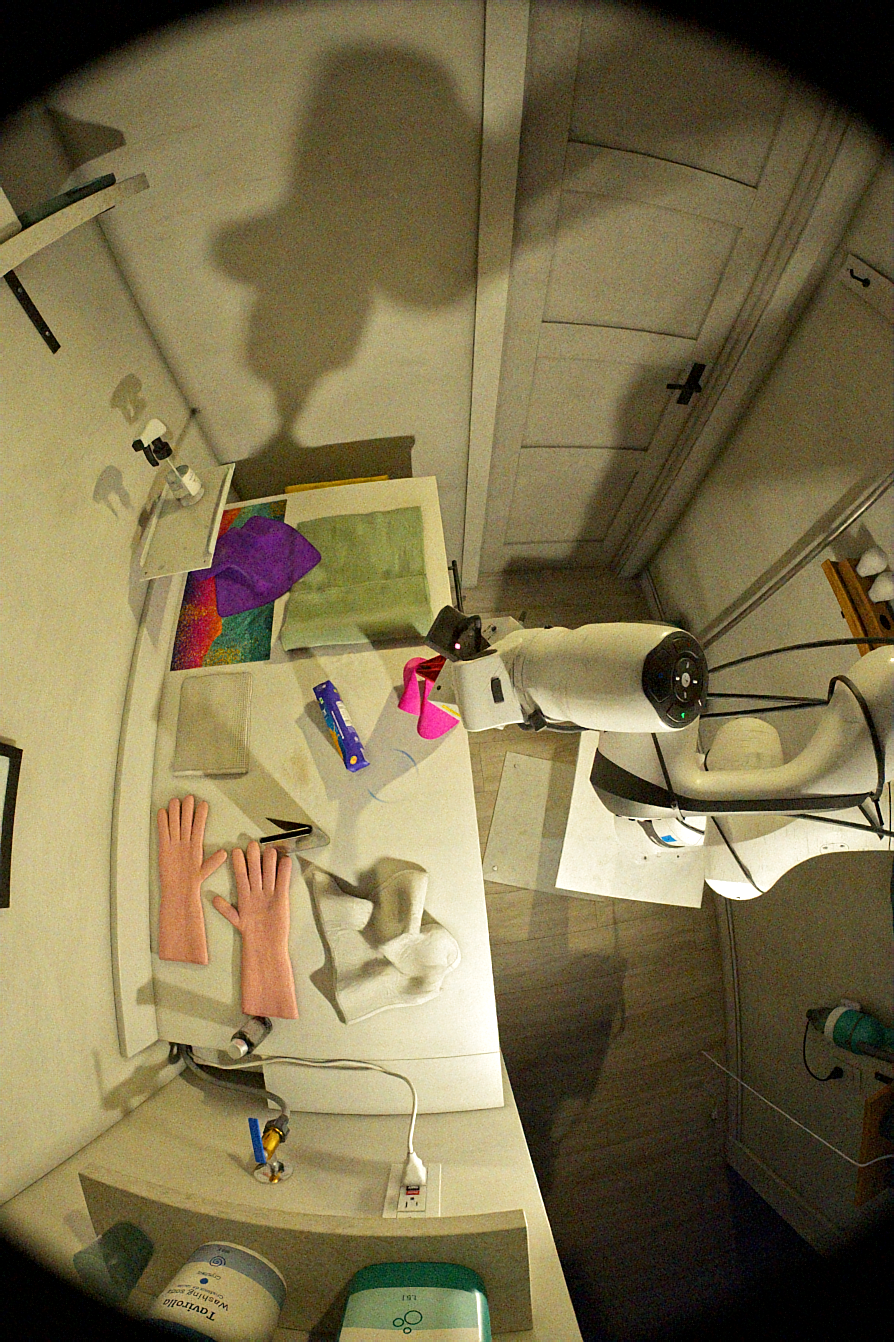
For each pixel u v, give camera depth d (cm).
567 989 128.1
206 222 49.5
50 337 40.8
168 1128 39.0
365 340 81.4
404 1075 52.1
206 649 80.2
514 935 136.6
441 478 127.0
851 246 43.7
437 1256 16.4
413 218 56.1
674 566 158.2
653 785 32.8
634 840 74.2
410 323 78.5
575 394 106.0
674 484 129.7
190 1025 54.2
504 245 61.2
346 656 78.9
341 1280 15.0
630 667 26.6
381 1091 51.0
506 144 42.1
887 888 63.5
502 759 160.6
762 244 55.9
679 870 75.5
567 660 31.2
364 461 117.3
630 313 80.8
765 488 99.5
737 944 119.8
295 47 24.0
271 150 40.0
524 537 170.3
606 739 36.9
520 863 145.1
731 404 95.8
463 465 122.5
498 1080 51.5
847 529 73.8
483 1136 42.6
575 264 70.1
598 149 44.5
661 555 167.0
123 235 46.3
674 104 33.4
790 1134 68.8
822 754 25.6
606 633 29.5
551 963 132.1
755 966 108.0
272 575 86.0
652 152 43.6
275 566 86.8
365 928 60.4
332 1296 14.1
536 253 67.3
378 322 77.5
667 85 30.2
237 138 36.5
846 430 66.4
